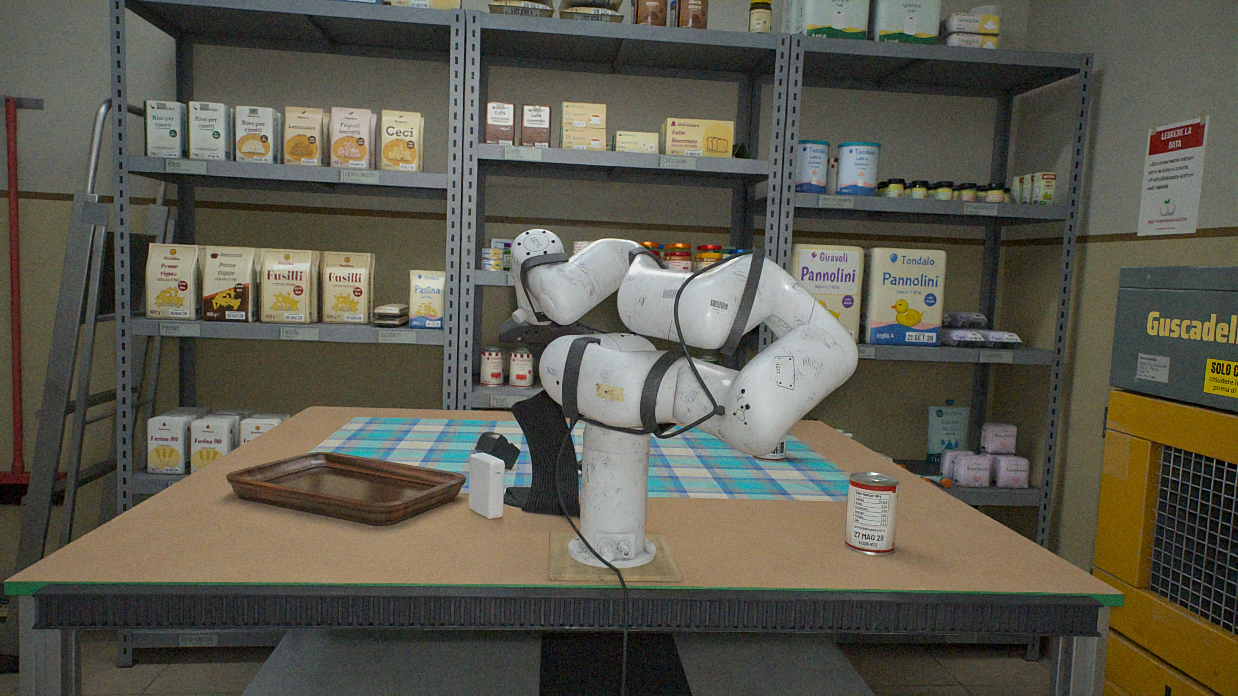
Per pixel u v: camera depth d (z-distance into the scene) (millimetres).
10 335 2744
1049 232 2806
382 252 2835
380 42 2694
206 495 1431
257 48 2718
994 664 2675
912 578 1173
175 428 2427
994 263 3027
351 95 2778
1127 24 2481
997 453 2775
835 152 2959
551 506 1387
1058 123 2781
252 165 2330
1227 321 1349
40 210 2718
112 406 2796
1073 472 2645
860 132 2961
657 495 1544
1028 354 2612
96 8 2678
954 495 2632
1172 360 1458
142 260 2658
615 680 1665
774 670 2054
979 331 2725
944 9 2949
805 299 960
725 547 1269
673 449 1953
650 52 2667
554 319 1135
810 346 921
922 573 1195
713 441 2067
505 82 2823
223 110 2343
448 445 1894
